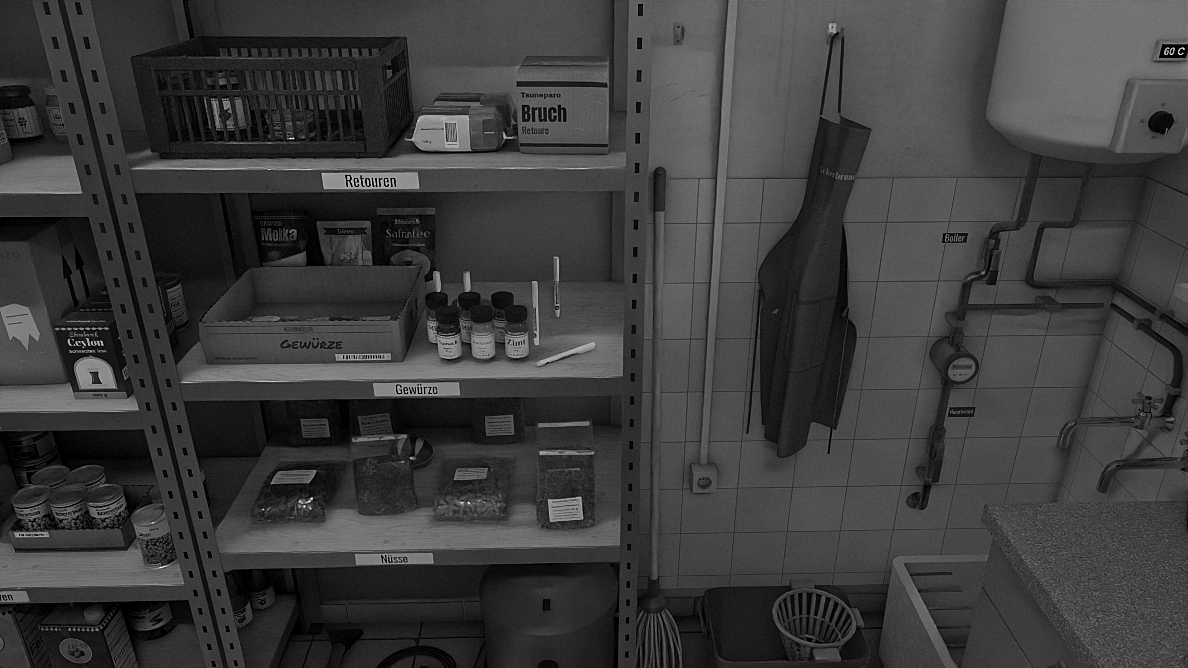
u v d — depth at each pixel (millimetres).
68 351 1635
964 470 2372
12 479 2039
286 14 1819
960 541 2478
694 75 1901
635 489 1757
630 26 1375
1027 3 1618
